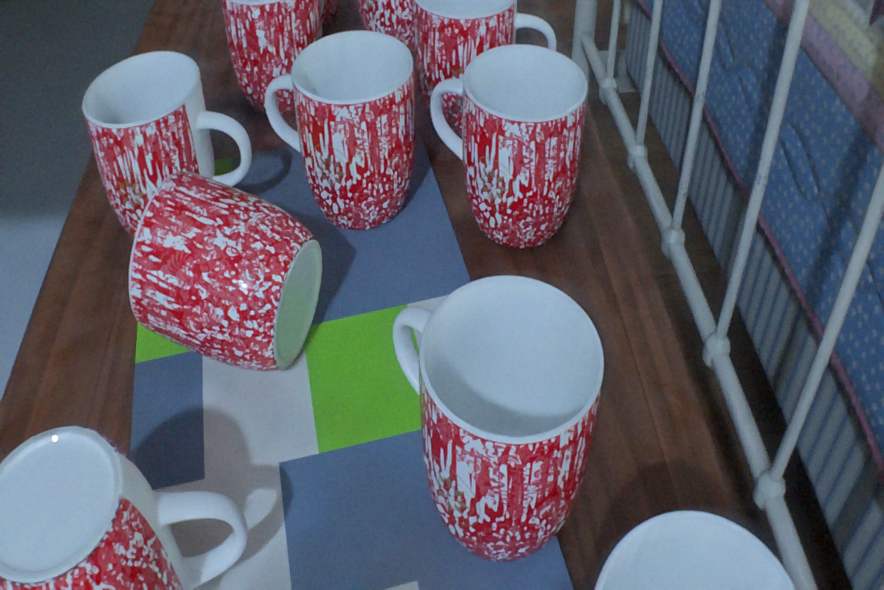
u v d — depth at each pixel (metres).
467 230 0.540
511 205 0.495
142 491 0.303
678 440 0.418
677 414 0.430
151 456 0.415
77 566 0.267
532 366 0.390
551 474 0.318
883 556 0.524
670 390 0.442
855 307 0.542
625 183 1.390
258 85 0.621
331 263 0.516
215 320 0.405
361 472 0.407
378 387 0.445
